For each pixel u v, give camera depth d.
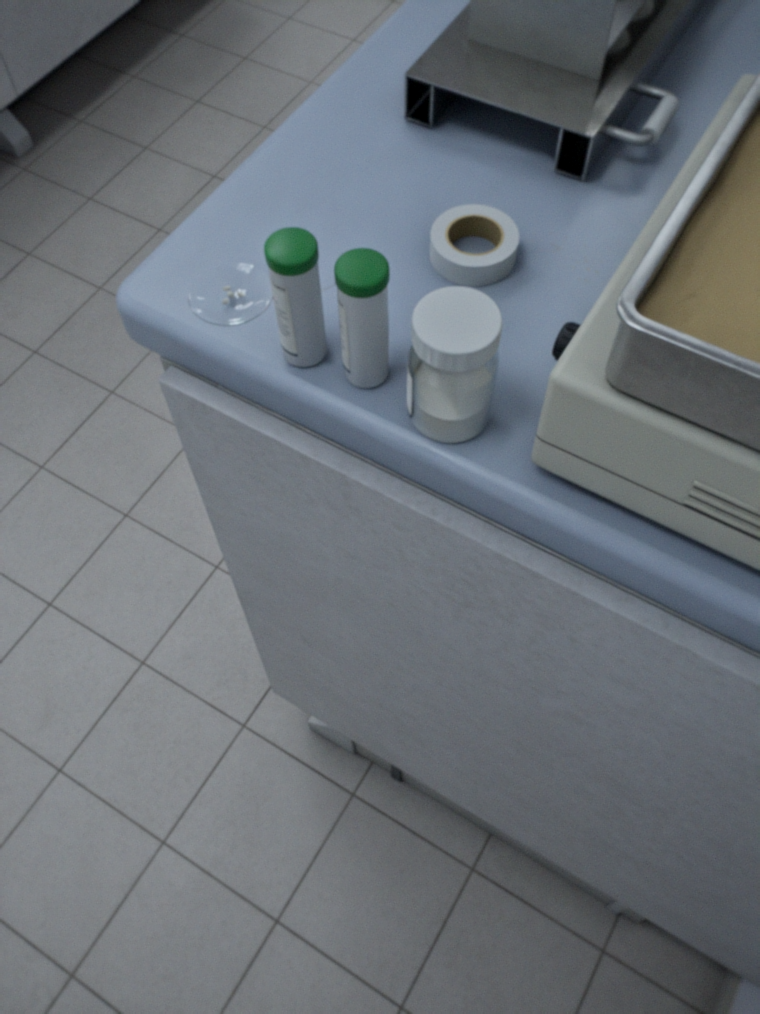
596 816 0.872
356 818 1.298
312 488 0.640
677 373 0.420
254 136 2.093
